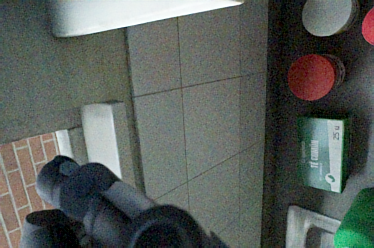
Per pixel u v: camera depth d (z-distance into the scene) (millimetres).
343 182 467
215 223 485
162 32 322
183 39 350
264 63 520
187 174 402
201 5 114
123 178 302
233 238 547
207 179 443
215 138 440
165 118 350
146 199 75
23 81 229
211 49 395
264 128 566
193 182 416
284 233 657
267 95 543
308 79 433
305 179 504
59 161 95
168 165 369
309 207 590
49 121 316
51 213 97
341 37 464
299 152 500
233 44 434
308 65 427
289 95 560
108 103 282
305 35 506
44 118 311
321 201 566
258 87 518
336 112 496
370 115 462
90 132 329
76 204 77
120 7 152
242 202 549
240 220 556
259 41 492
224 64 425
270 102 549
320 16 414
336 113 488
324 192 556
